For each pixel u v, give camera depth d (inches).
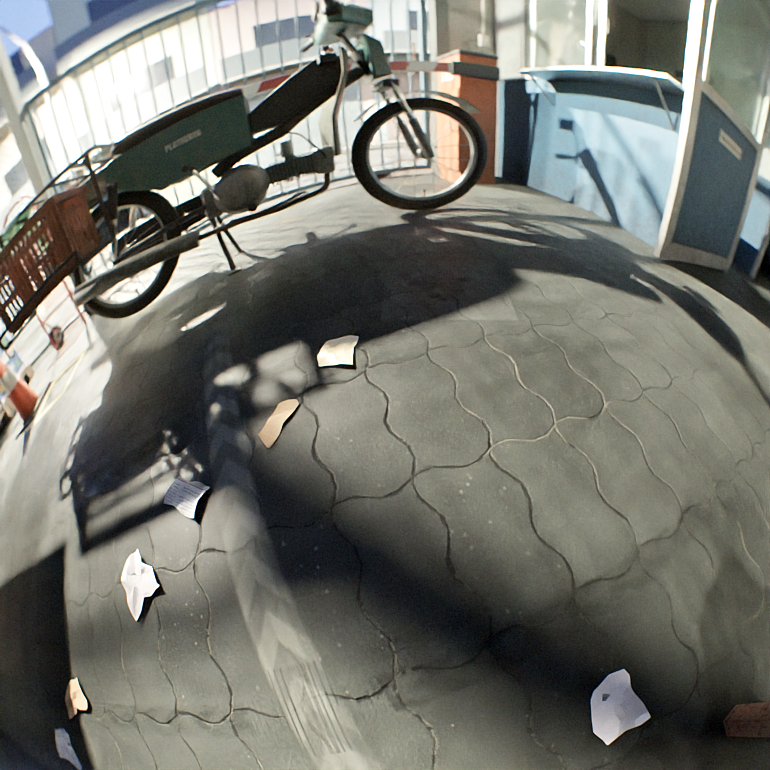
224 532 16.10
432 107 26.41
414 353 22.78
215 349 25.15
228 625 13.42
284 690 11.94
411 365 22.12
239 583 14.64
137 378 24.77
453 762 10.26
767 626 10.93
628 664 11.98
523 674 12.38
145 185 16.78
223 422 20.28
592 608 13.71
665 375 22.00
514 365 22.00
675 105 14.49
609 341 23.89
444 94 24.37
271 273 32.95
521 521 16.23
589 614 13.57
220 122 15.67
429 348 23.04
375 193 37.83
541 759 9.98
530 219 41.97
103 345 32.35
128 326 33.50
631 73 12.50
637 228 42.97
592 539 15.53
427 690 12.21
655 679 11.27
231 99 13.37
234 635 13.18
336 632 13.59
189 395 22.15
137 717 9.23
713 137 14.75
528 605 14.06
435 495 17.11
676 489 16.71
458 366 21.97
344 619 13.93
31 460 20.44
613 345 23.63
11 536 13.91
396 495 17.16
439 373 21.64
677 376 22.04
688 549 14.69
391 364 22.25
